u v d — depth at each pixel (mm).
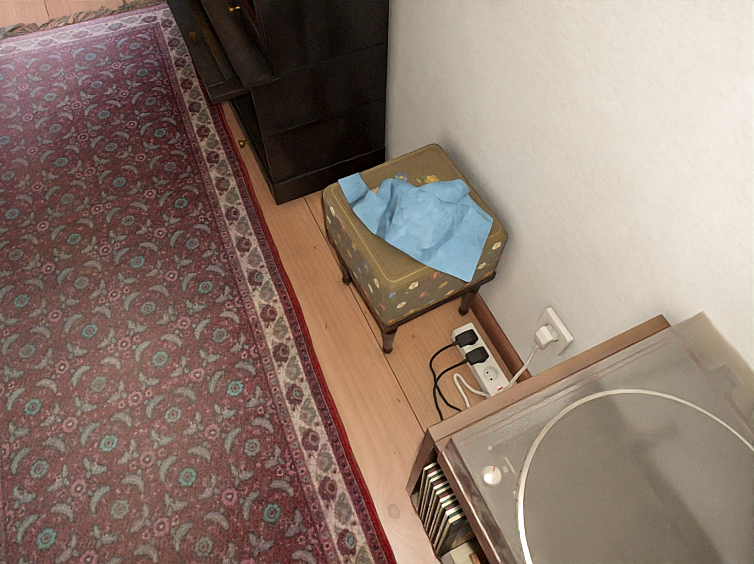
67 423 1293
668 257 743
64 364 1366
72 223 1578
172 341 1400
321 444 1278
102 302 1454
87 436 1279
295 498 1219
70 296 1461
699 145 631
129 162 1694
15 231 1561
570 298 1012
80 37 1984
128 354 1381
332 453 1269
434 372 1369
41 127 1761
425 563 1164
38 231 1562
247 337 1409
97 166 1685
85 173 1670
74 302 1452
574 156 847
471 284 1228
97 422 1295
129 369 1362
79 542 1168
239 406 1320
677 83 627
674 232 717
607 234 844
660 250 752
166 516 1197
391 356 1396
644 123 694
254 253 1536
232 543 1172
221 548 1167
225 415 1309
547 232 1000
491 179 1120
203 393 1335
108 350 1386
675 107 642
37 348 1386
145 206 1612
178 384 1345
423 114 1309
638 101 690
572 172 866
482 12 928
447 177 1176
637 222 773
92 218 1587
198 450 1268
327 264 1529
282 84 1284
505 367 1386
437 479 808
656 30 626
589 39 727
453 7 1007
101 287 1476
